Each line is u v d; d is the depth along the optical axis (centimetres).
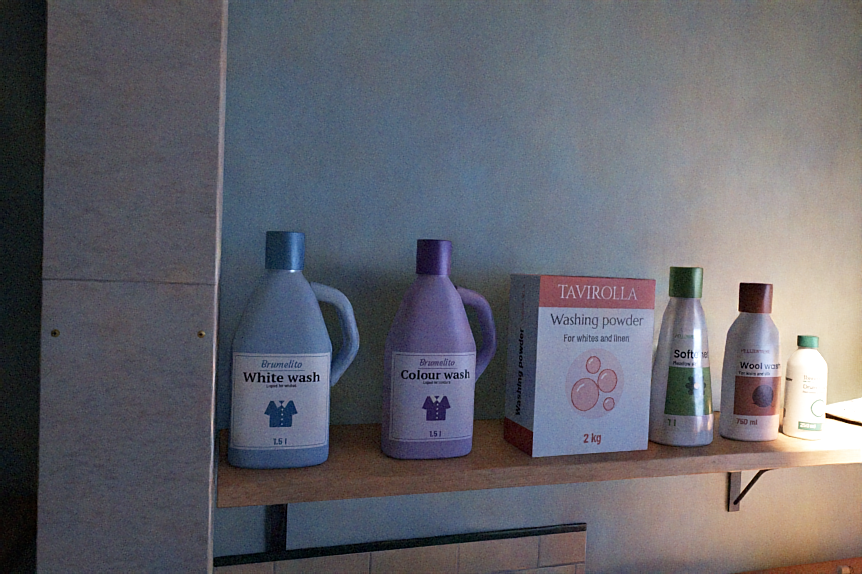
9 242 86.8
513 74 107.9
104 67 62.4
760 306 101.0
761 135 124.0
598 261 114.4
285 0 96.3
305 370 78.7
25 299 87.7
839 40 128.8
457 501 108.3
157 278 64.7
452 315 85.7
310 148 98.3
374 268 102.2
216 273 66.5
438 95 104.1
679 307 97.6
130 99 63.2
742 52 121.8
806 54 126.4
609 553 117.8
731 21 120.7
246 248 96.2
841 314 132.2
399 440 84.0
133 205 63.8
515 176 108.8
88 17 61.8
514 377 93.4
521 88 108.5
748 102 122.7
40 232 87.9
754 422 100.8
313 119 98.3
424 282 85.5
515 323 93.5
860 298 133.5
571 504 115.0
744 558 127.3
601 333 90.7
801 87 126.4
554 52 110.0
